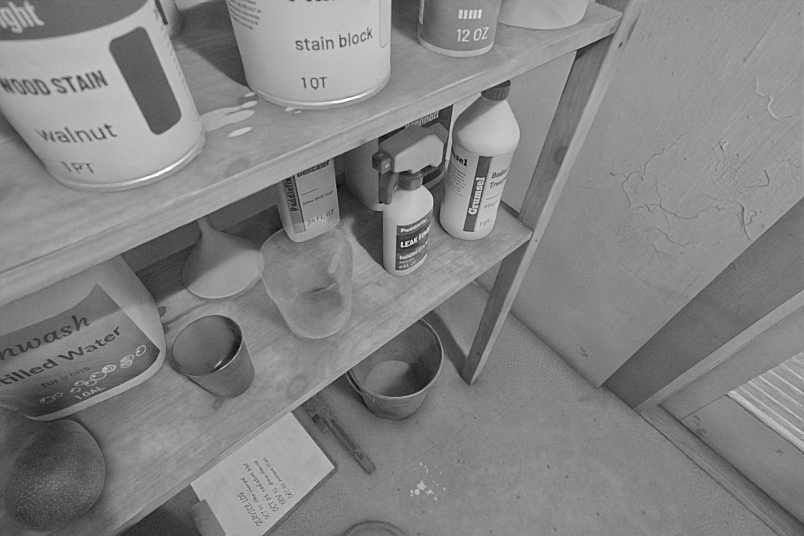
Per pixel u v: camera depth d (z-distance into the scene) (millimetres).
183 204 225
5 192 218
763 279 717
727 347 831
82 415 457
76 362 403
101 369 427
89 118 190
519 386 1171
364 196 657
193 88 289
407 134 444
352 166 636
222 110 273
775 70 552
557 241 1011
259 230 637
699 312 841
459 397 1144
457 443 1068
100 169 210
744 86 584
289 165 256
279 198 563
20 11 156
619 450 1074
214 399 474
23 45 163
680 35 612
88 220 208
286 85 266
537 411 1129
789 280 687
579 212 916
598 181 840
